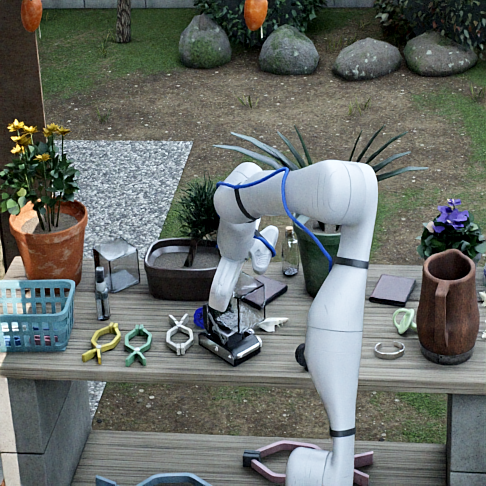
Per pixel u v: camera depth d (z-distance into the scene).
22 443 2.936
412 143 6.545
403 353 2.788
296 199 2.191
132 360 2.810
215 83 7.328
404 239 5.726
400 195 6.078
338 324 2.135
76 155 6.611
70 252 3.029
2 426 2.925
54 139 6.797
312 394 4.788
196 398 4.803
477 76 7.229
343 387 2.143
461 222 2.919
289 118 6.875
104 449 3.279
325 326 2.139
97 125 6.920
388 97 7.044
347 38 7.817
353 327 2.144
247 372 2.762
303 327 2.898
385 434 4.567
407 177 6.231
